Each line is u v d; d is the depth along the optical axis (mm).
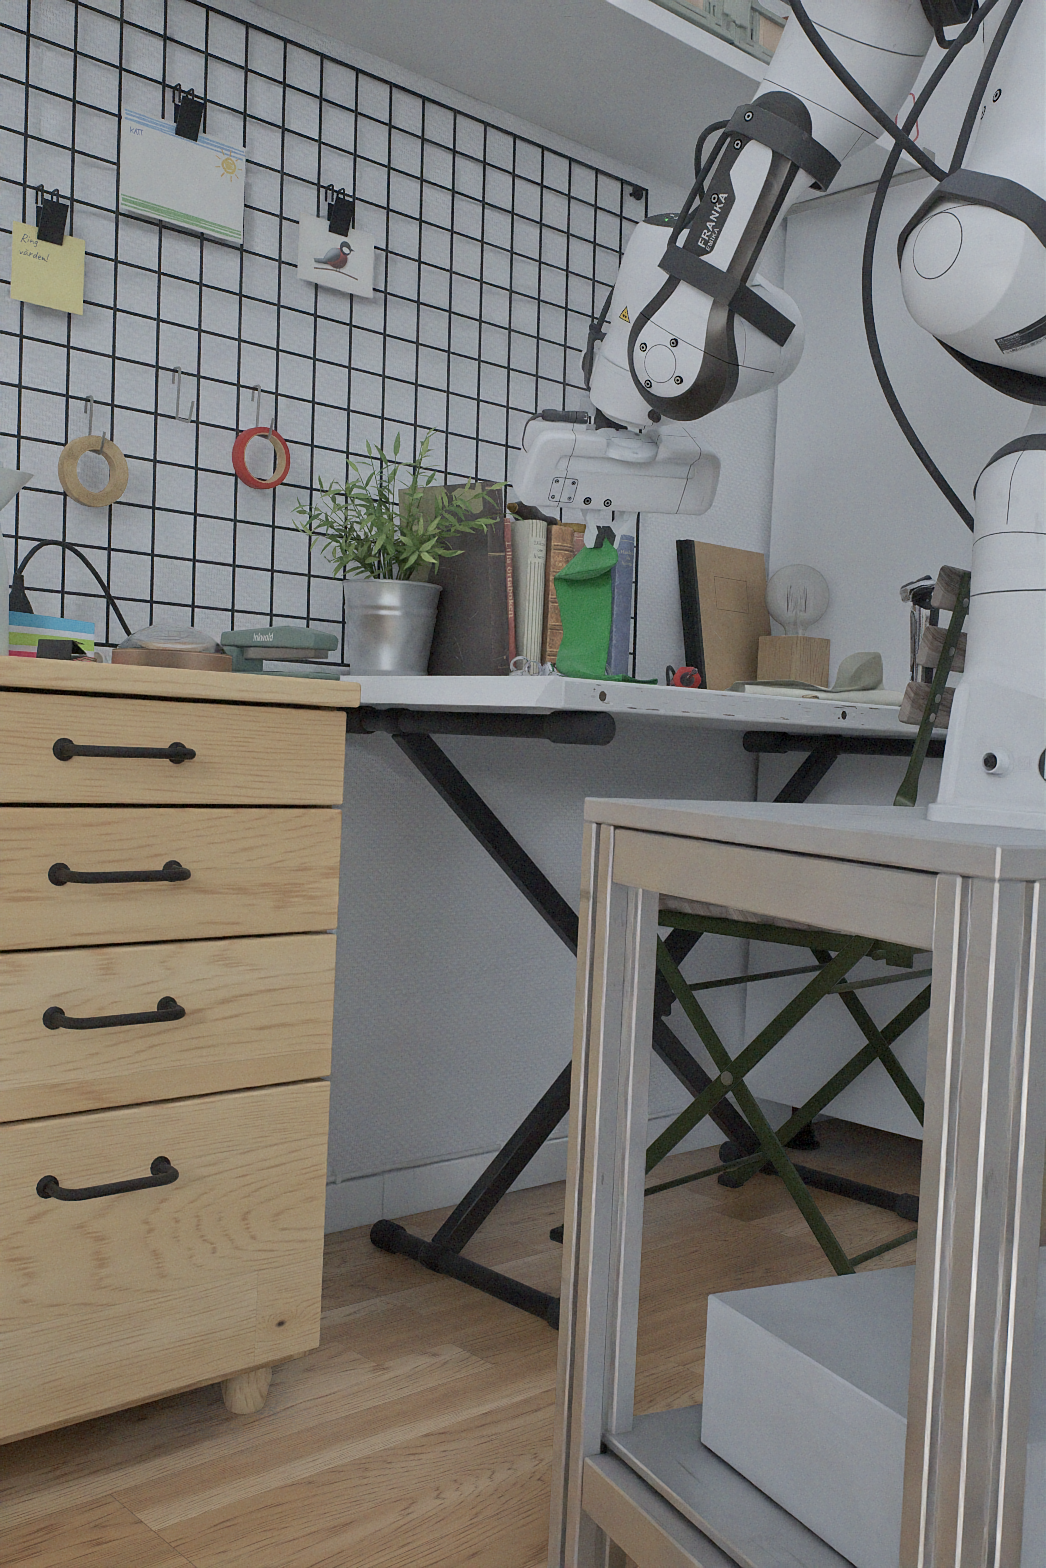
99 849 1163
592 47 1741
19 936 1123
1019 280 846
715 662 2193
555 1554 1024
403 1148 1913
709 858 882
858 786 2201
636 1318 1010
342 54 1759
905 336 2153
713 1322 988
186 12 1621
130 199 1567
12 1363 1138
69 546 1479
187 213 1613
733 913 1653
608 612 1511
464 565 1744
